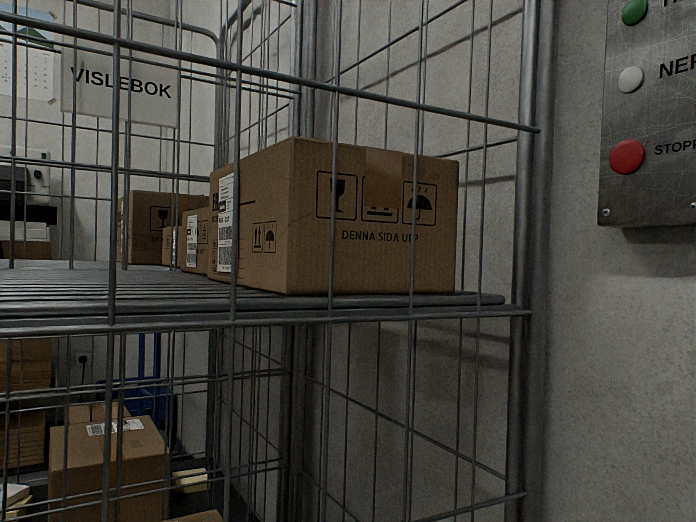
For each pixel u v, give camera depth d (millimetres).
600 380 607
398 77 969
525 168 655
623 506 582
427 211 604
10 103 2500
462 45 821
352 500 1082
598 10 620
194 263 965
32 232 1920
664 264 548
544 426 673
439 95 866
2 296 475
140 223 1411
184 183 2466
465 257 804
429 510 868
